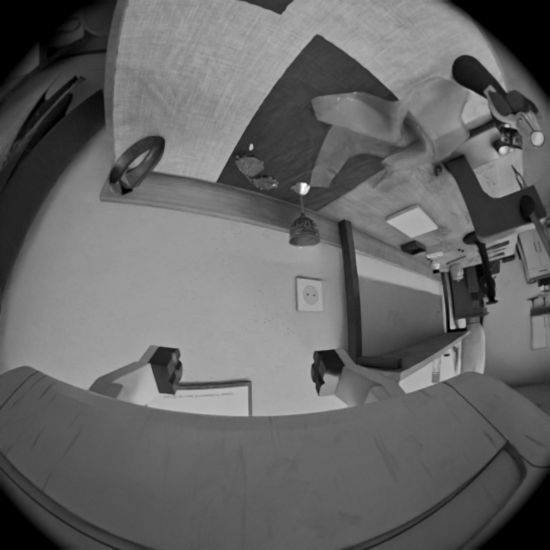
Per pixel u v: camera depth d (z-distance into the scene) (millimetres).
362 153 330
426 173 343
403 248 761
